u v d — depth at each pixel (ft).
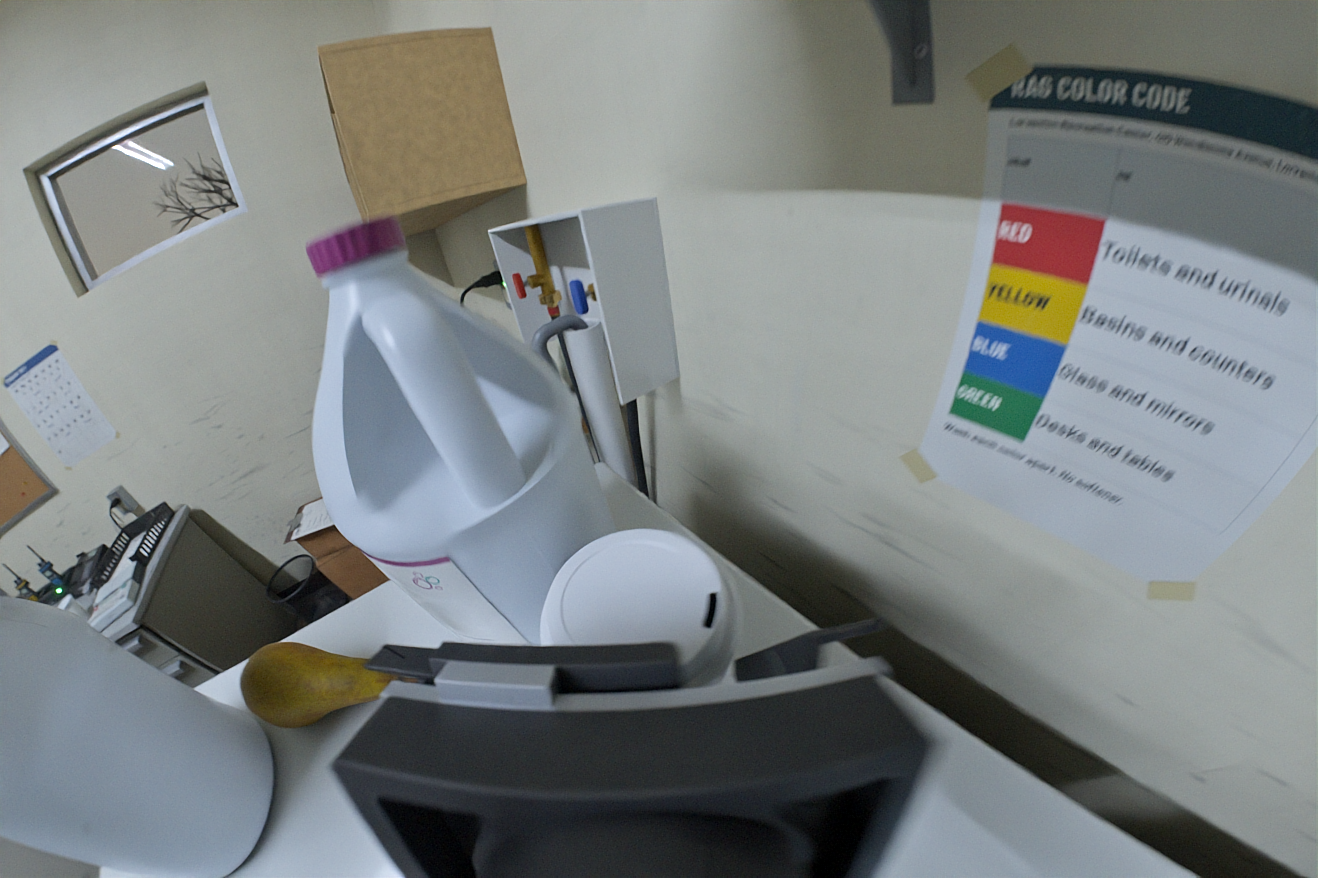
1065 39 0.226
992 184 0.443
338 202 3.248
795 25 0.516
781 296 0.953
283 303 3.302
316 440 0.448
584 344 1.654
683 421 1.673
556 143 1.355
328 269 0.395
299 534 3.670
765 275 0.958
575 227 1.556
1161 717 0.361
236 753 0.453
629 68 0.879
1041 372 0.516
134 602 1.732
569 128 1.240
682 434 1.735
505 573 0.547
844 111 0.569
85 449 2.070
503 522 0.503
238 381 3.235
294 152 2.701
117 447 2.367
